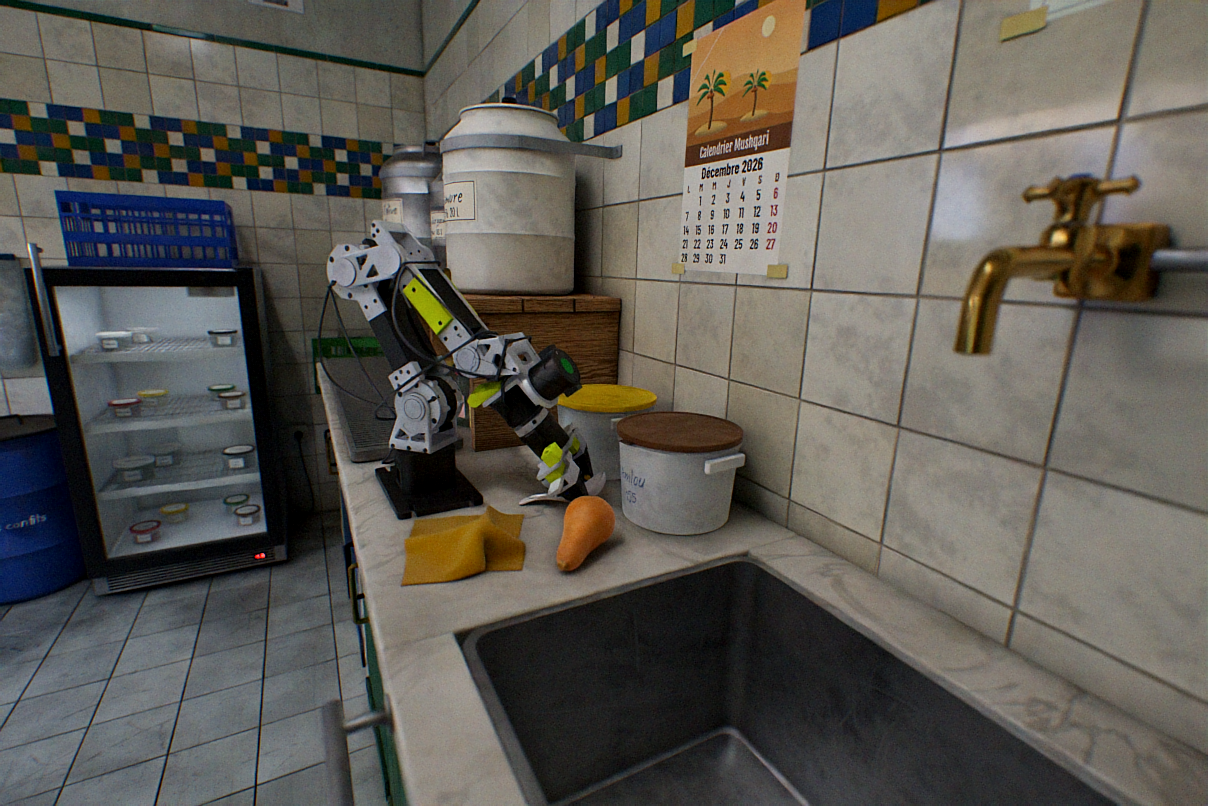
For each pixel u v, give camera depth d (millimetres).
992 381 563
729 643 752
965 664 543
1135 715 486
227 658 1766
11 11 1961
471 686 499
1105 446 487
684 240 981
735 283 881
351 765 1403
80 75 2074
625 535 786
